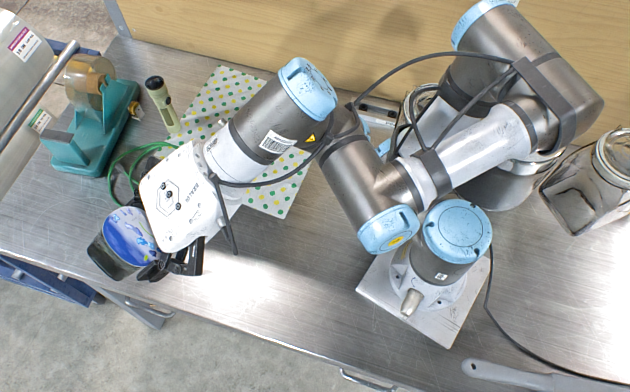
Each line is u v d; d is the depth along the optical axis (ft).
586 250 2.724
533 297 2.602
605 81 2.559
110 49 3.508
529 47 1.548
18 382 5.075
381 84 3.132
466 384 2.400
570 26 2.345
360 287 2.600
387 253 2.690
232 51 3.317
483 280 2.609
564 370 2.414
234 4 2.926
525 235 2.773
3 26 3.361
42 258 2.749
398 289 2.518
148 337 5.273
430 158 1.507
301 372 5.079
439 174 1.506
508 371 2.209
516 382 2.193
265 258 2.729
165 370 5.109
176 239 1.632
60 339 5.278
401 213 1.495
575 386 2.206
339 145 1.597
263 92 1.448
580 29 2.342
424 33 2.663
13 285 5.575
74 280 4.994
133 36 3.522
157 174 1.718
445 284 2.302
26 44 3.447
